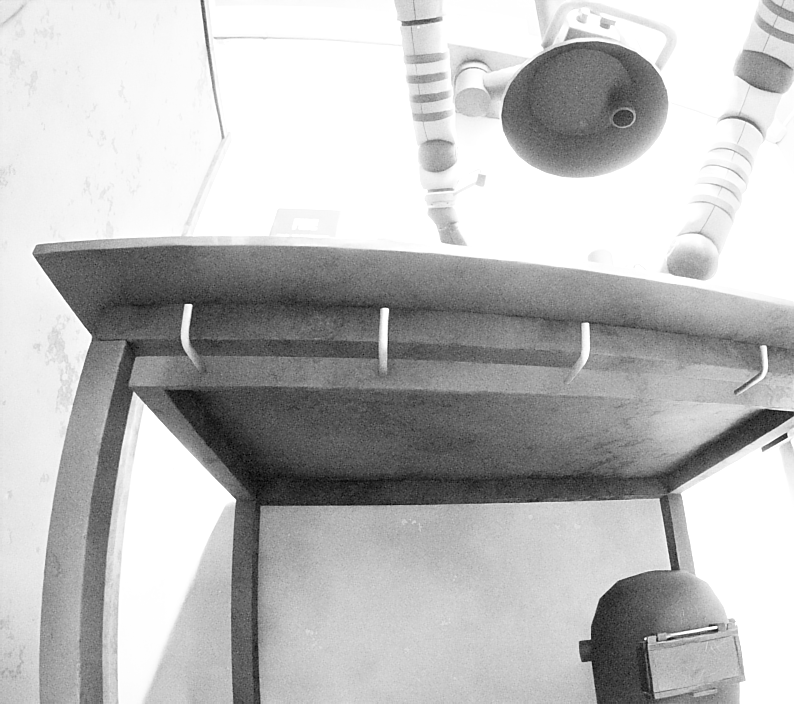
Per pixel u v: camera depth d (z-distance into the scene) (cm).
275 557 89.2
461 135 148.0
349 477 89.1
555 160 82.1
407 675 90.1
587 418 77.3
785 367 61.2
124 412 36.1
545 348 49.9
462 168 142.2
